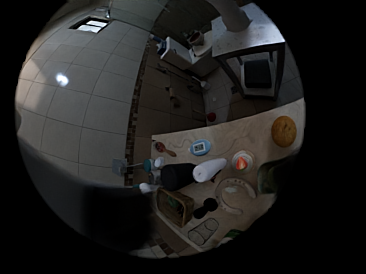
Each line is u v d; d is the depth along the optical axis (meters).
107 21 0.853
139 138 0.665
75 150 0.400
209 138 0.293
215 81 1.158
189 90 1.179
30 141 0.187
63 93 0.424
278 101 0.387
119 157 0.548
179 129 0.894
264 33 0.120
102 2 0.749
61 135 0.366
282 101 0.345
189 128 0.975
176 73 1.140
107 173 0.468
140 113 0.726
